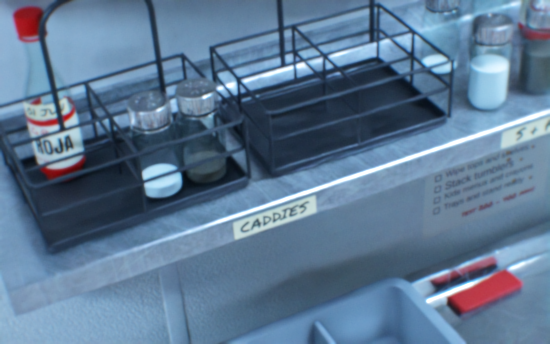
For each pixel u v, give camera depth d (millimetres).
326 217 1231
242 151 935
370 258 1311
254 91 1009
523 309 1318
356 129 950
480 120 956
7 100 948
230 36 1024
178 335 1222
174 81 964
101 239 834
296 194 872
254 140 945
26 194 818
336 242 1264
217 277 1202
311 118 972
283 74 1057
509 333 1282
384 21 1091
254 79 1051
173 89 1015
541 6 942
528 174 1364
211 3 992
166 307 1188
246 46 1039
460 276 1352
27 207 860
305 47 1008
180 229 839
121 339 1186
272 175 892
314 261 1265
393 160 907
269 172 893
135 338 1195
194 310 1215
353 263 1301
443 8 986
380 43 1103
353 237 1273
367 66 1053
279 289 1264
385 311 1257
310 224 1225
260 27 1034
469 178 1312
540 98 983
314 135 946
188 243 843
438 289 1345
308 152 922
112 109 994
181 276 1174
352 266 1303
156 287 1165
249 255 1206
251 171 906
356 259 1299
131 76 996
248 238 1190
